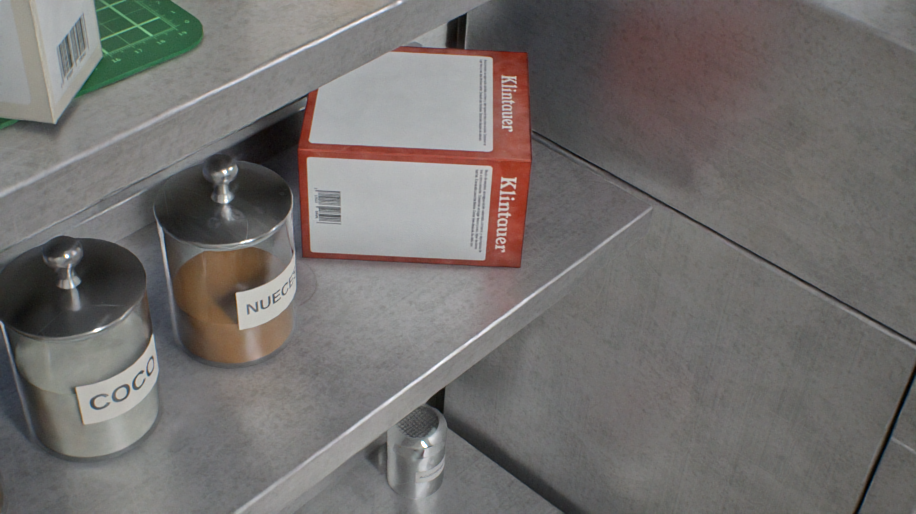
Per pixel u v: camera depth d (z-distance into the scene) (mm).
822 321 1020
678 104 1017
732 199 1025
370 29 654
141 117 570
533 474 1424
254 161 1050
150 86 589
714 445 1184
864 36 871
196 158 1003
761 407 1116
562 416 1332
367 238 956
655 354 1182
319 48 631
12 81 545
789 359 1065
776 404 1101
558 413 1335
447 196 928
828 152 938
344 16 646
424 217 941
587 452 1332
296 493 828
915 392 988
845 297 992
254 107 616
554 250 993
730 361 1116
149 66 600
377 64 993
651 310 1156
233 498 794
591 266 1006
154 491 795
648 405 1224
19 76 542
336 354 895
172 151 588
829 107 918
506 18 1108
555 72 1097
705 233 1064
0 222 531
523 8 1088
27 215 541
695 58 983
